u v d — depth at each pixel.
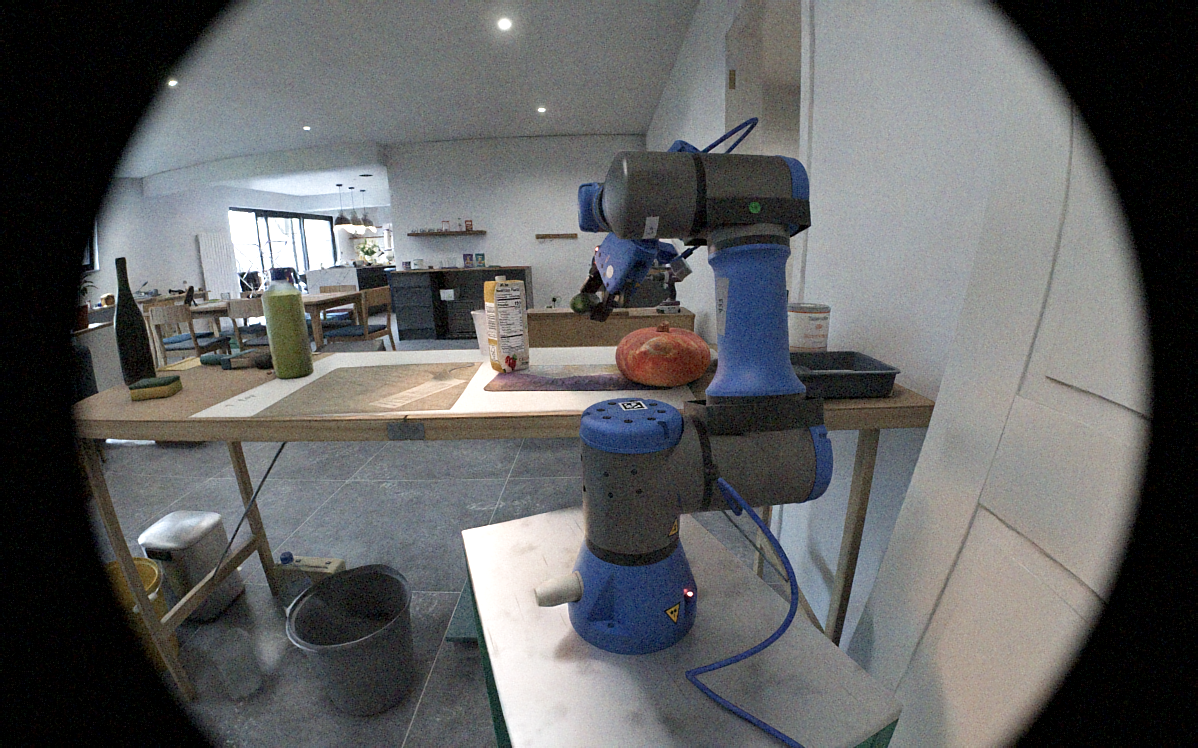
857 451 0.835
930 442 0.542
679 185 0.383
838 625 0.908
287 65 3.019
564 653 0.404
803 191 0.399
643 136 5.874
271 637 1.250
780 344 0.406
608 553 0.401
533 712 0.345
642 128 5.568
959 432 0.496
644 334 0.867
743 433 0.397
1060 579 0.345
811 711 0.337
